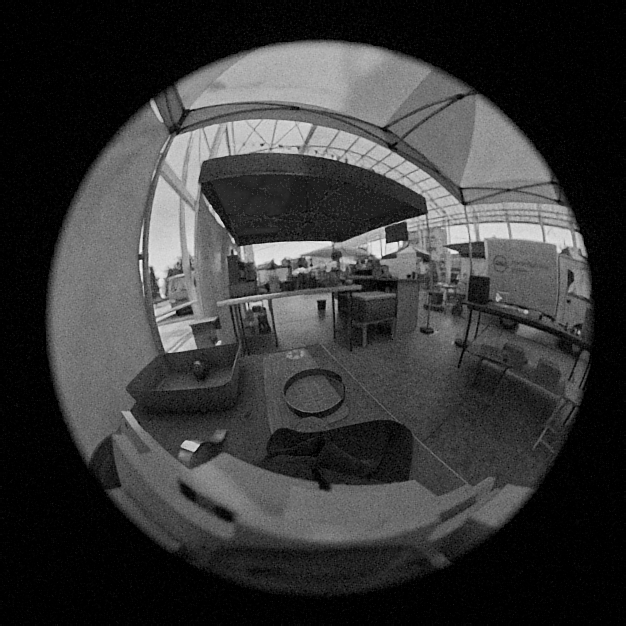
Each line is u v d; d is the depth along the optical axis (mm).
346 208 2934
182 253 2236
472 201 972
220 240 1883
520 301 1313
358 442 168
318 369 350
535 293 904
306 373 350
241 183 1444
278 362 420
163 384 266
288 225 3605
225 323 1942
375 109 386
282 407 257
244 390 303
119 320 245
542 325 306
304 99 323
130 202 174
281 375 359
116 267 211
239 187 1507
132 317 318
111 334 199
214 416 217
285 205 2898
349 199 2564
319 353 465
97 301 131
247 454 156
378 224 2854
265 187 1874
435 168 803
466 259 4310
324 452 90
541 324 316
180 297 5463
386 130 562
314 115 429
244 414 233
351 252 9398
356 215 3103
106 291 174
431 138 516
